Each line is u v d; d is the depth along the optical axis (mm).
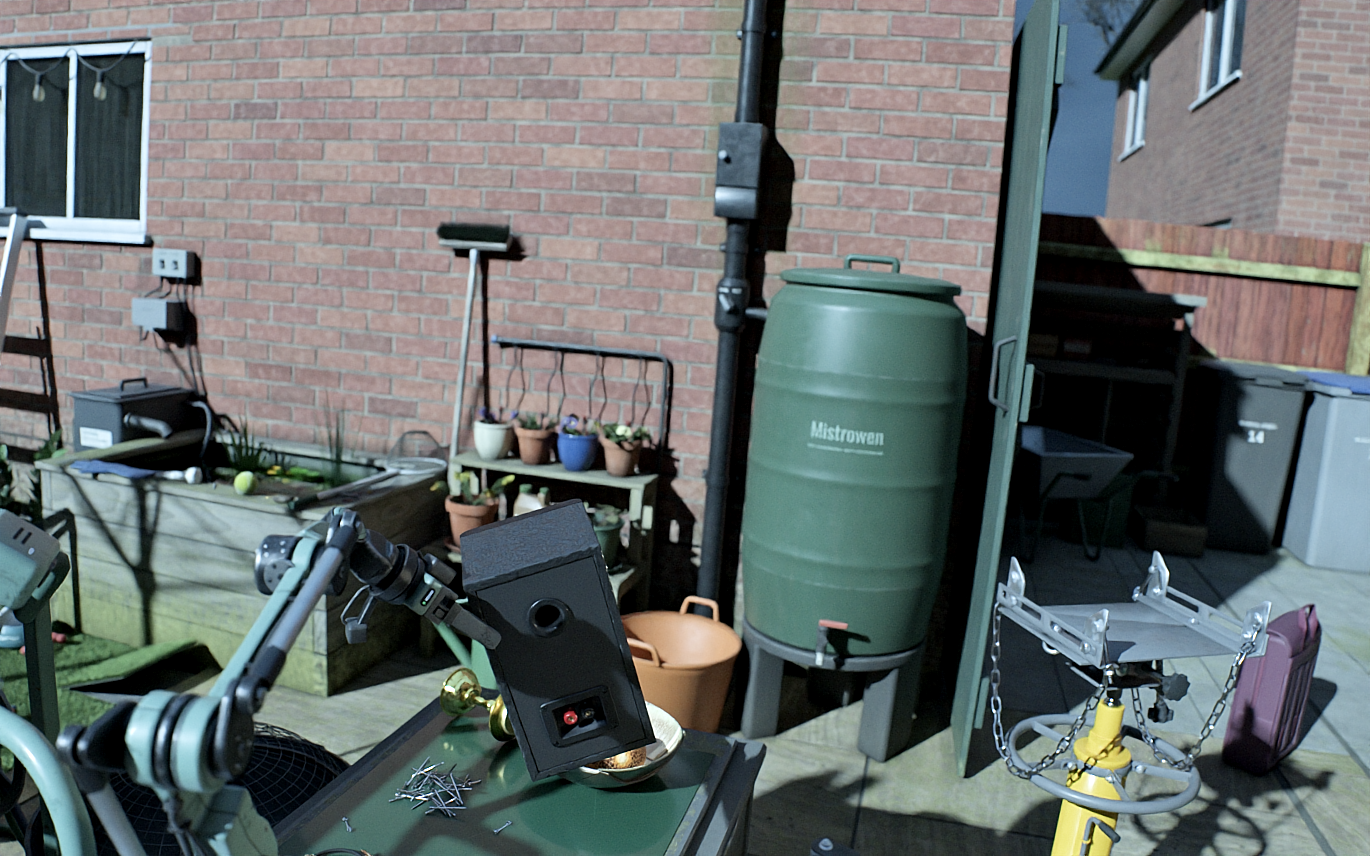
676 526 3178
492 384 3280
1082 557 4777
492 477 3328
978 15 2720
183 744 570
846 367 2357
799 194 2928
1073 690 3131
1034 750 2695
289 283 3445
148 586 2826
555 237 3153
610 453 3016
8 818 1762
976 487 2926
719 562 3074
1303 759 2675
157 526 2782
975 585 2656
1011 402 2347
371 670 2912
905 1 2766
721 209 2862
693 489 3144
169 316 3505
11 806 1658
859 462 2380
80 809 721
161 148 3519
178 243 3552
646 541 3127
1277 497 4940
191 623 2799
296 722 2537
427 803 1245
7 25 3654
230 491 2744
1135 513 5226
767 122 2923
